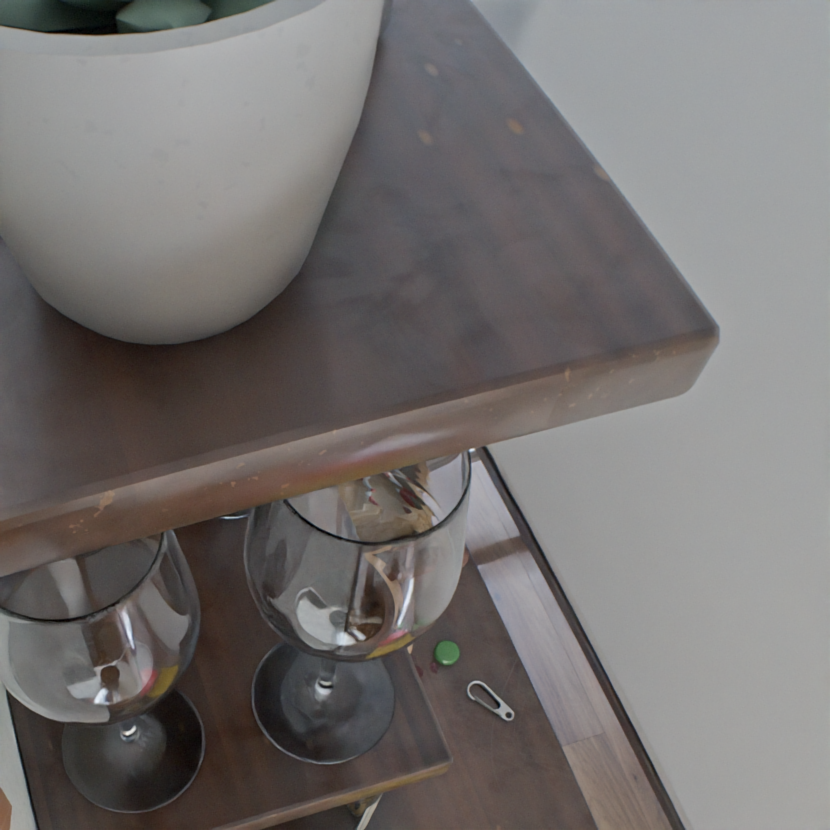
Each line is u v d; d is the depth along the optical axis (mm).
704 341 194
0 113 139
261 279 181
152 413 191
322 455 193
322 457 194
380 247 207
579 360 192
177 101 132
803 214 545
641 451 800
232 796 467
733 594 735
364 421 189
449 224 209
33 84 131
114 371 196
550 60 736
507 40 783
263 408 190
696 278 661
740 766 791
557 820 851
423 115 225
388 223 210
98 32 159
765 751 750
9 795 416
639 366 195
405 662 490
